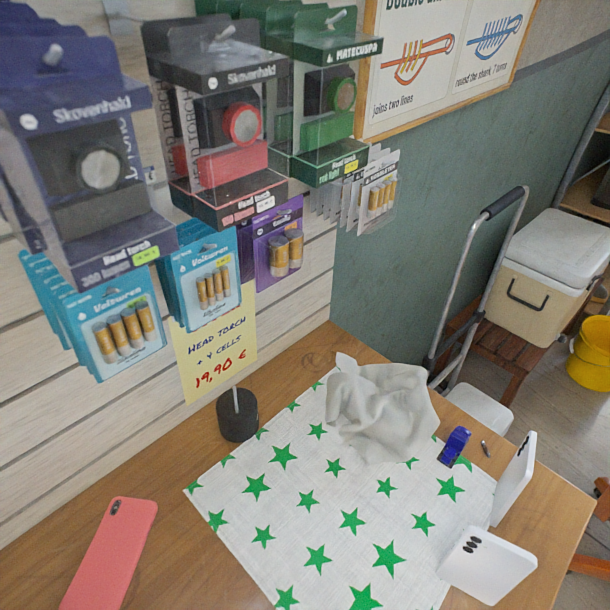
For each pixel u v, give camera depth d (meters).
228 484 0.728
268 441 0.789
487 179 1.408
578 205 2.123
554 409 1.960
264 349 0.897
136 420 0.724
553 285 1.570
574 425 1.901
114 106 0.279
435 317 1.723
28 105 0.250
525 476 0.585
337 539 0.669
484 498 0.723
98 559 0.633
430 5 0.783
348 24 0.432
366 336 1.323
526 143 1.506
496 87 1.122
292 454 0.771
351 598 0.612
